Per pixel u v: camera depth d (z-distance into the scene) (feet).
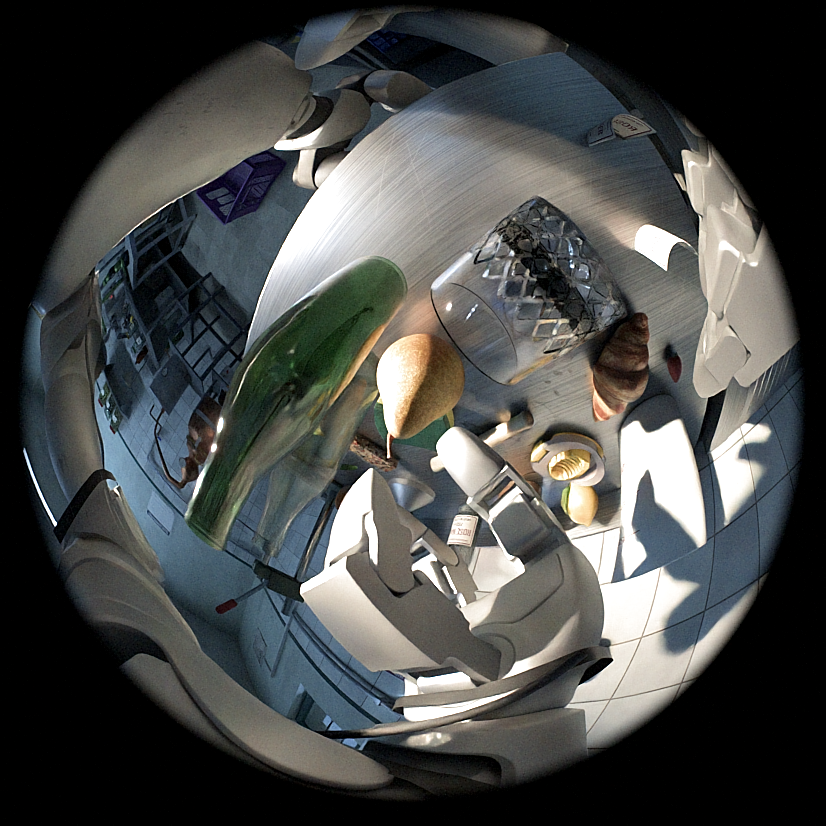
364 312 0.740
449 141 0.266
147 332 2.600
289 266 0.659
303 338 0.903
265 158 1.603
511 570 1.275
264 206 2.605
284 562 3.799
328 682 0.910
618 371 0.460
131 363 2.948
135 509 2.027
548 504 1.337
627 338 0.411
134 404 3.020
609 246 0.320
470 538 1.399
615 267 0.352
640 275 0.313
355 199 0.452
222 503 4.901
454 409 0.947
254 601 3.535
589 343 0.554
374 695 0.639
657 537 0.259
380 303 0.700
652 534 0.287
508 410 0.861
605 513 0.978
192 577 2.795
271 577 1.423
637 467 0.502
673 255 0.170
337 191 0.433
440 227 0.478
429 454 1.247
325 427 1.390
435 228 0.483
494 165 0.295
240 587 3.979
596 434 0.785
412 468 1.423
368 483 0.262
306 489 5.541
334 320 0.796
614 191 0.178
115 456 1.826
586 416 0.745
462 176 0.348
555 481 1.115
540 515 0.293
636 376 0.421
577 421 0.779
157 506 2.927
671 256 0.179
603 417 0.617
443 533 1.908
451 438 0.392
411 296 0.656
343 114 0.299
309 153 0.537
